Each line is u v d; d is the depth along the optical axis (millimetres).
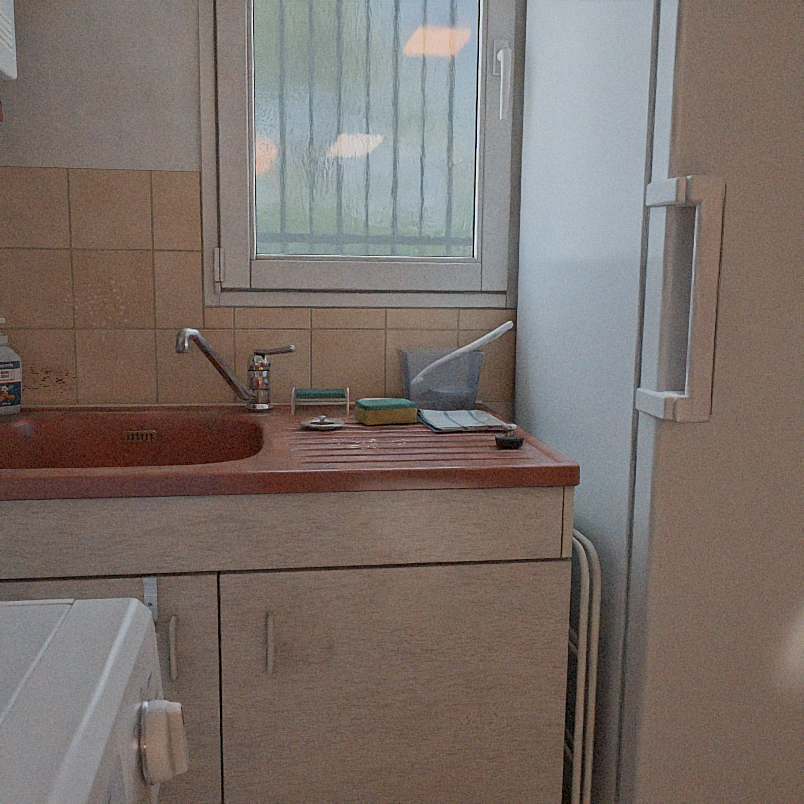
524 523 1225
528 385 1656
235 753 1210
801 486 1151
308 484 1153
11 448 1517
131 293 1653
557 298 1484
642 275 1152
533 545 1232
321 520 1181
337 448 1317
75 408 1647
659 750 1178
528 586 1240
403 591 1213
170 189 1635
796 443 1141
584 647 1259
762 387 1122
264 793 1226
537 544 1233
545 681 1266
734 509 1142
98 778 454
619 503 1228
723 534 1144
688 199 1019
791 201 1091
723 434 1123
